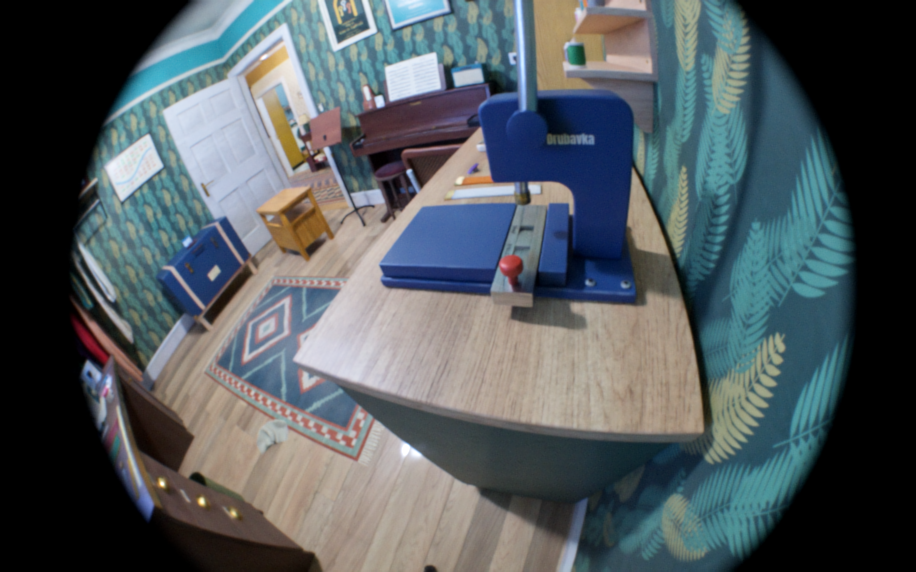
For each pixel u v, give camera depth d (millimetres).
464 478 717
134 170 1304
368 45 1707
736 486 104
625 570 214
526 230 342
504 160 258
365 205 2720
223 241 2048
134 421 763
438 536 770
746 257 152
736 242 167
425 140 1813
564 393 220
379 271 398
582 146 224
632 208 385
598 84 363
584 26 406
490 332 283
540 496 691
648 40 260
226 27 1514
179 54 1270
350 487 949
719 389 174
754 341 134
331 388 1334
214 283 1989
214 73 1817
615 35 441
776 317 110
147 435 828
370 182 2728
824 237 62
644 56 300
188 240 1869
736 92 121
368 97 1919
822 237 64
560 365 240
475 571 652
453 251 334
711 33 118
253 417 1261
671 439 175
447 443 389
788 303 98
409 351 287
